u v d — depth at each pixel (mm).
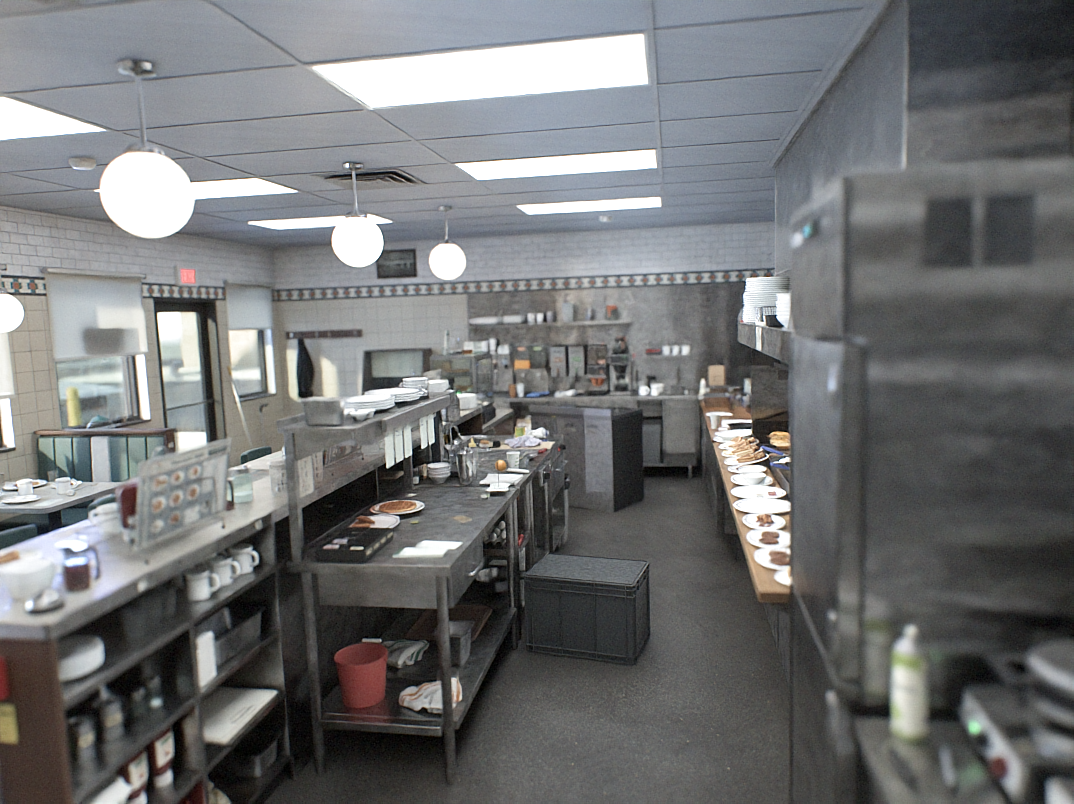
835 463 1688
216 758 2503
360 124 3652
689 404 8026
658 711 3425
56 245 6072
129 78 2866
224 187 5183
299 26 2424
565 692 3627
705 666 3841
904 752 1544
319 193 5549
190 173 4669
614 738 3220
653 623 4394
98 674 2022
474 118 3614
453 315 9083
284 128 3677
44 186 4920
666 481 8051
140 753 2245
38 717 1872
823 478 1830
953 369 1598
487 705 3531
